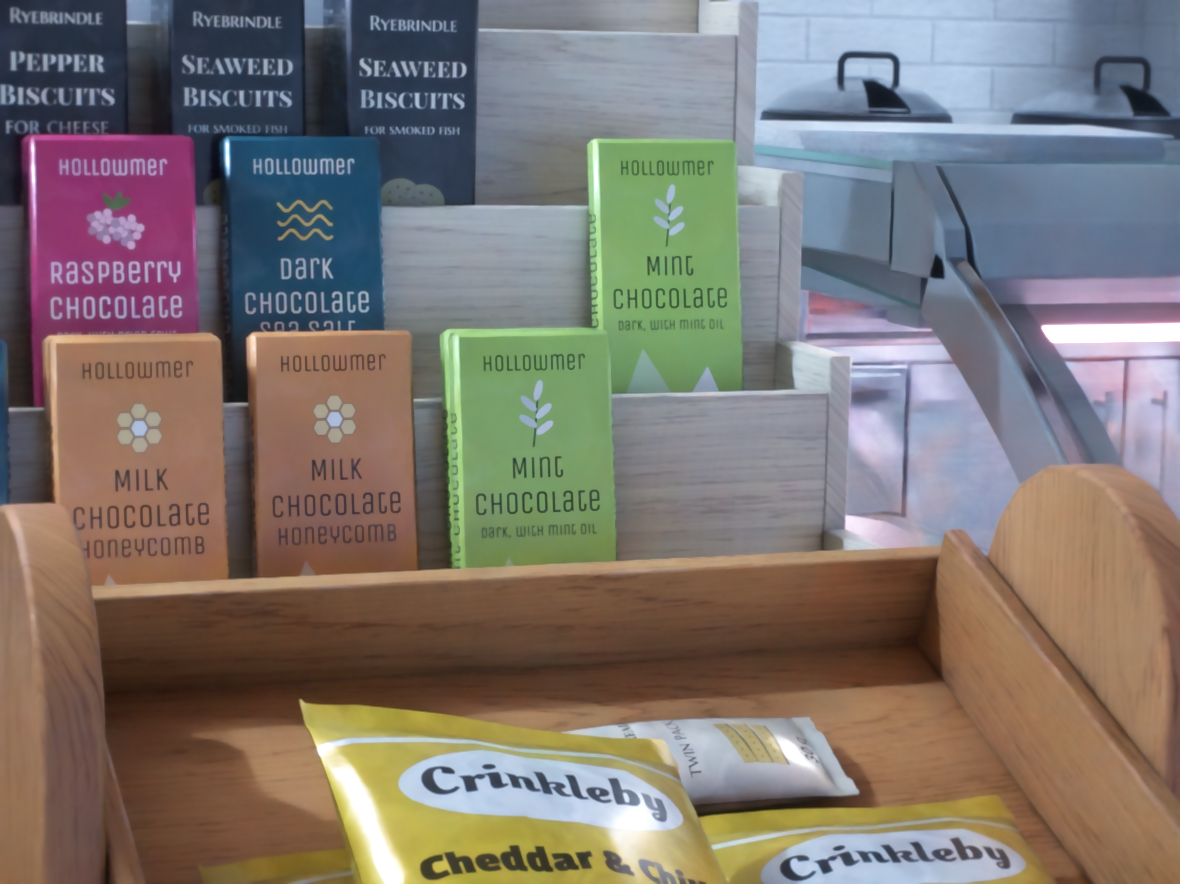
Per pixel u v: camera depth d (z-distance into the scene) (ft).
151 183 4.117
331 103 4.392
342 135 4.339
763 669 3.821
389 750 2.972
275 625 3.574
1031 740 3.623
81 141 4.088
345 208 4.248
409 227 4.324
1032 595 3.680
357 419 4.075
